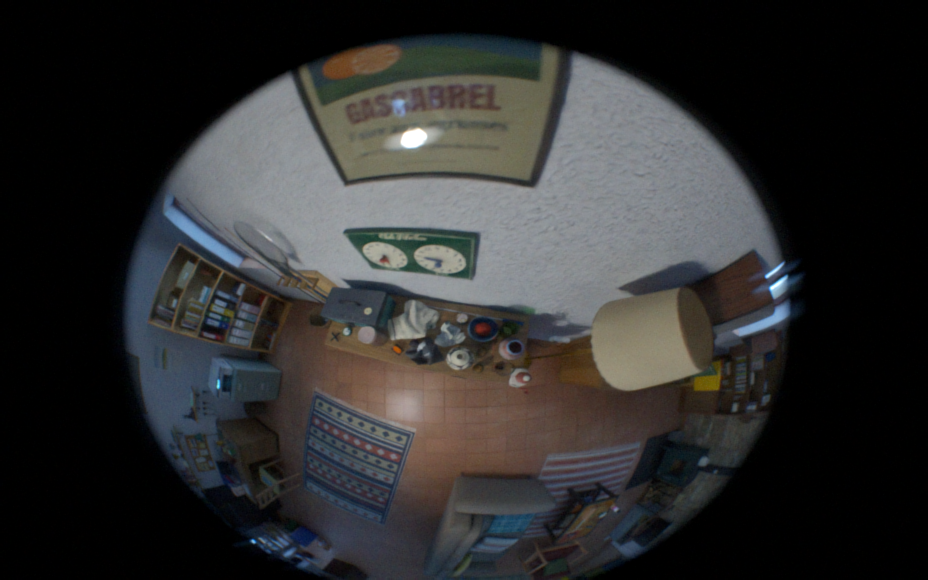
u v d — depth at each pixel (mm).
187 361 534
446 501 1144
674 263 290
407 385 1643
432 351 857
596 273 491
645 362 280
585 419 1431
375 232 475
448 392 1615
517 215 362
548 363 1674
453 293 932
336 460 1303
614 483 998
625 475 1018
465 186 305
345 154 208
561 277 577
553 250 453
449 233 453
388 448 1400
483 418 1515
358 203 376
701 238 160
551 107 84
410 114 132
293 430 1402
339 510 957
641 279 427
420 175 269
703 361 189
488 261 588
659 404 1347
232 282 1136
